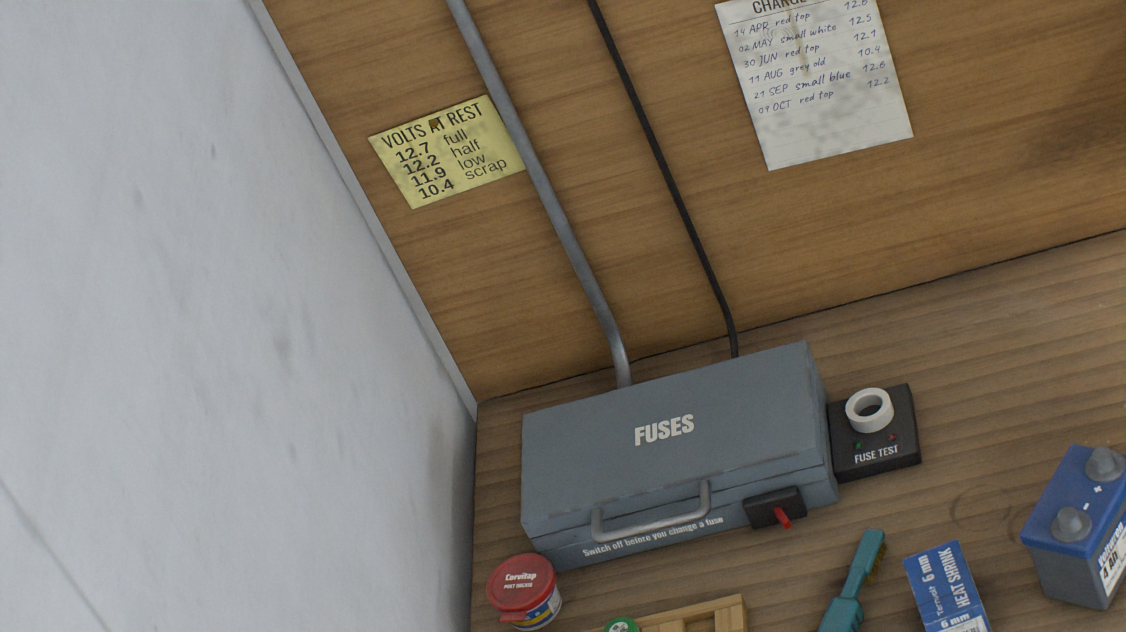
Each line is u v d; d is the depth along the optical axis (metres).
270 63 2.491
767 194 2.602
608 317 2.691
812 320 2.700
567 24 2.464
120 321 1.981
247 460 2.162
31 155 1.900
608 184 2.595
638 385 2.600
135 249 2.047
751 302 2.698
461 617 2.614
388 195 2.606
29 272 1.845
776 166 2.574
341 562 2.317
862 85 2.507
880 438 2.514
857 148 2.558
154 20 2.218
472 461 2.798
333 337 2.460
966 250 2.649
